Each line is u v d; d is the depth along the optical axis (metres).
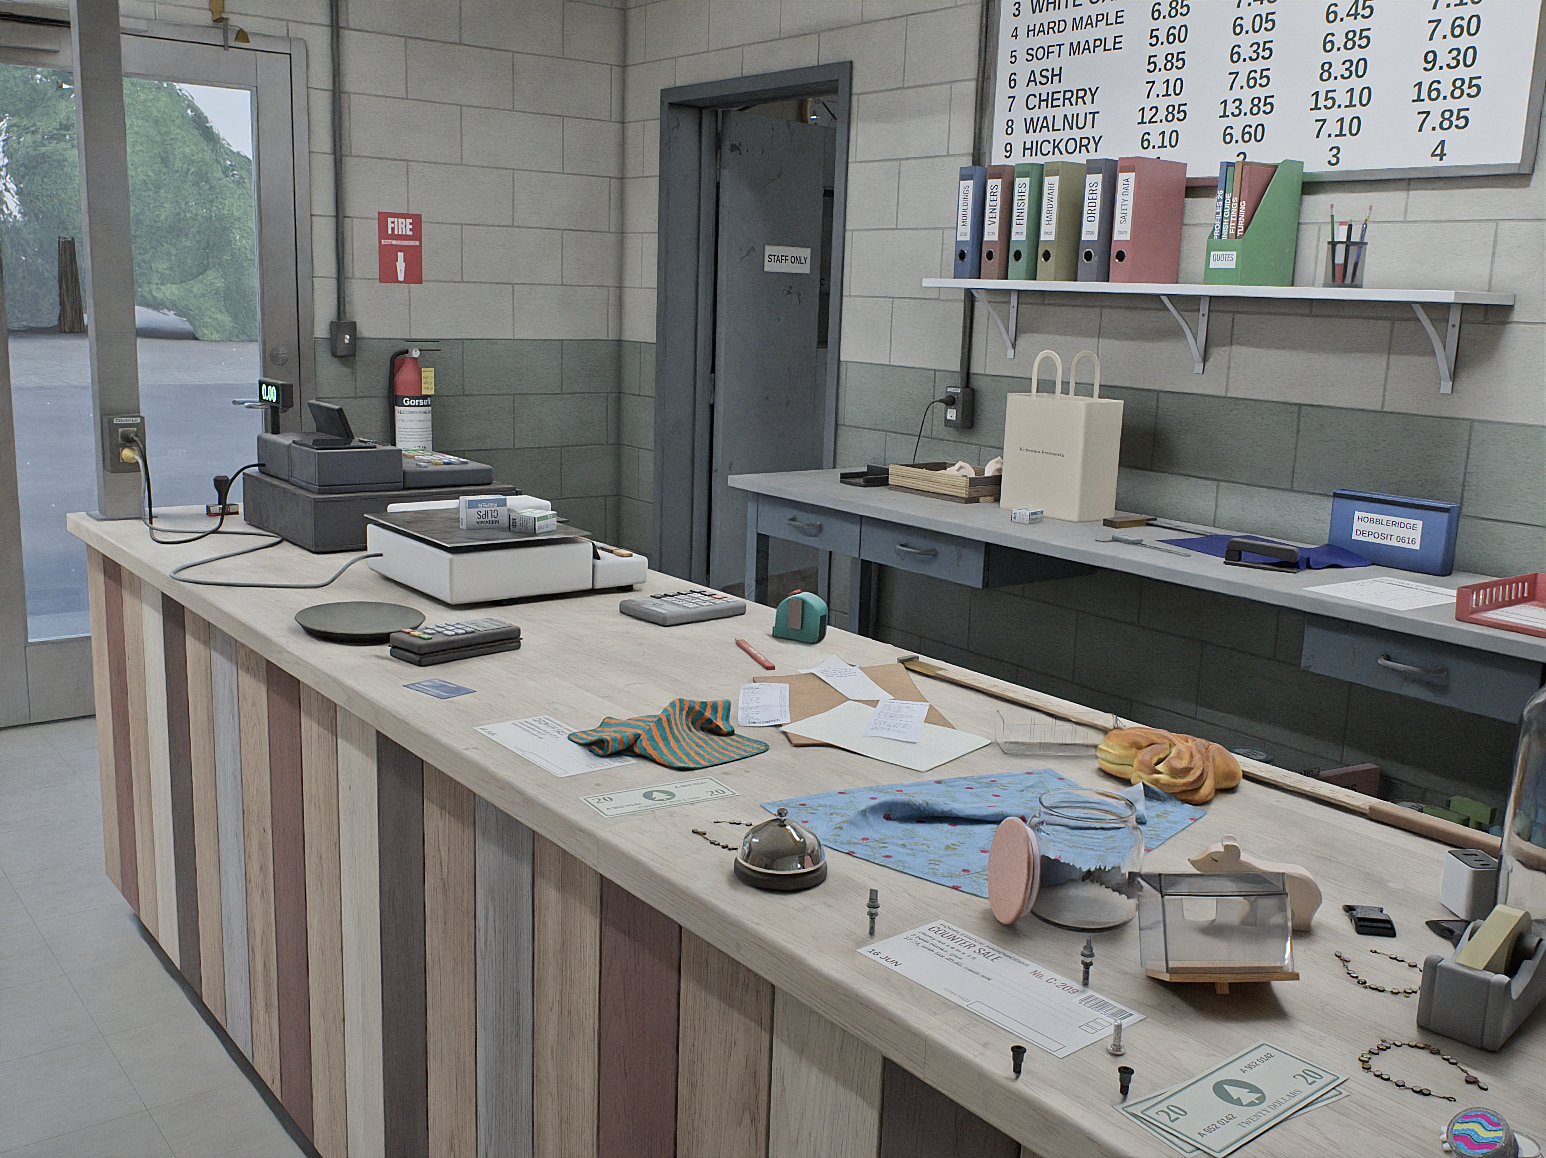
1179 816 1.512
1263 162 3.378
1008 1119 0.994
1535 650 2.462
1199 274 3.567
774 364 5.812
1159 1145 0.924
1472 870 1.270
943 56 4.181
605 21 5.417
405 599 2.400
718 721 1.754
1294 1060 1.031
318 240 4.918
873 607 4.649
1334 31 3.210
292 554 2.747
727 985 1.312
